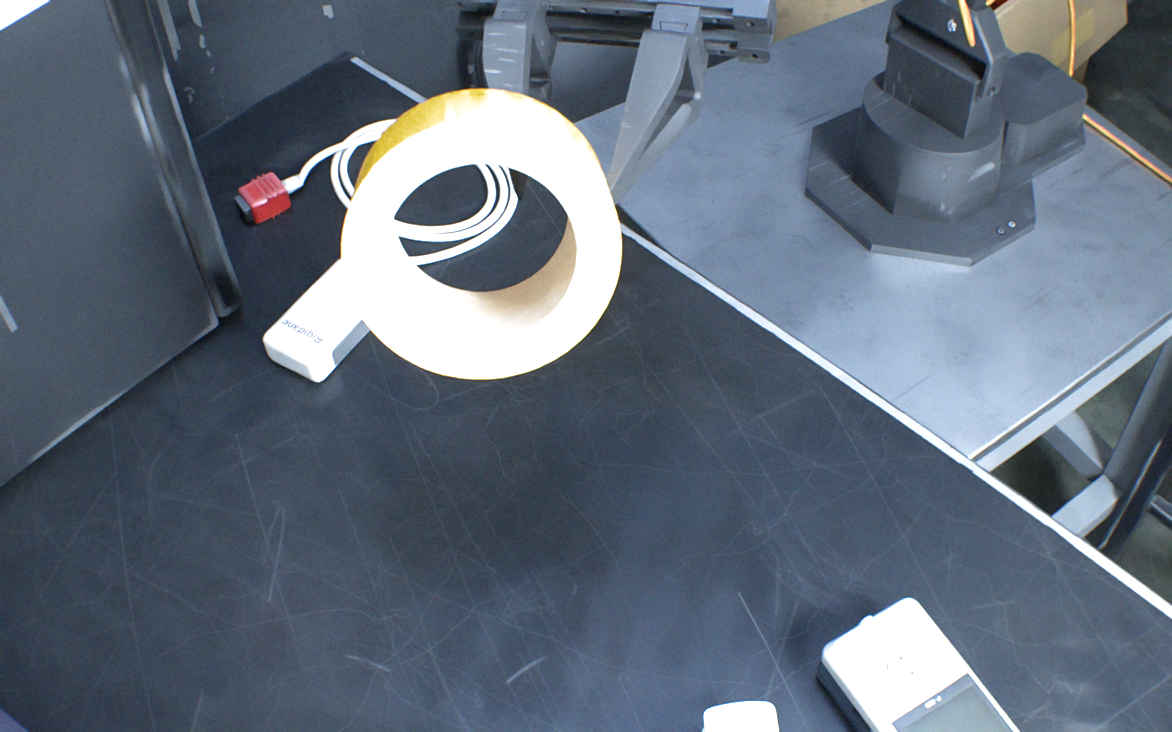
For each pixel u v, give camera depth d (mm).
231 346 693
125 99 553
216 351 691
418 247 739
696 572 580
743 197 984
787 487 609
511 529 602
